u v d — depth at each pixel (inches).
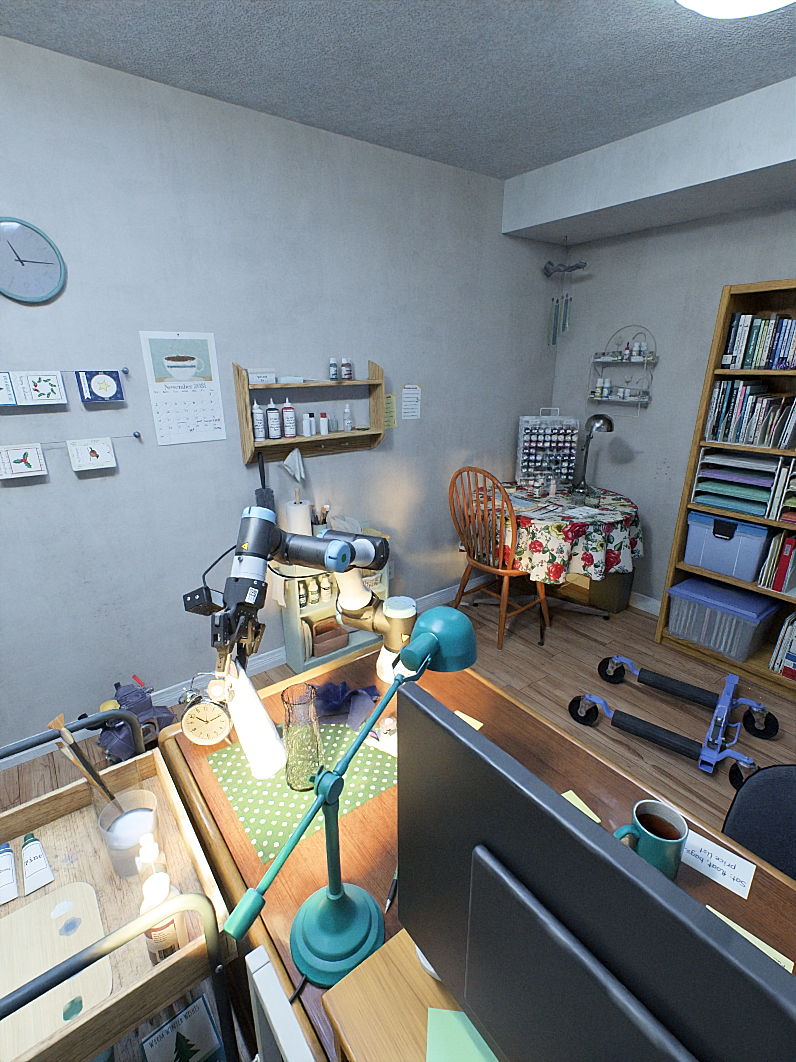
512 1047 16.88
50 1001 26.51
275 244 84.60
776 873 33.69
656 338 113.68
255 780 40.88
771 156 74.04
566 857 13.82
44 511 75.16
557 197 100.57
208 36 60.24
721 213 99.23
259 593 36.17
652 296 112.61
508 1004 16.55
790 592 94.39
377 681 53.11
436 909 20.25
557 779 40.85
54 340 70.62
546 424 126.65
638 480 123.51
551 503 115.78
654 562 124.56
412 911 22.00
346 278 93.58
